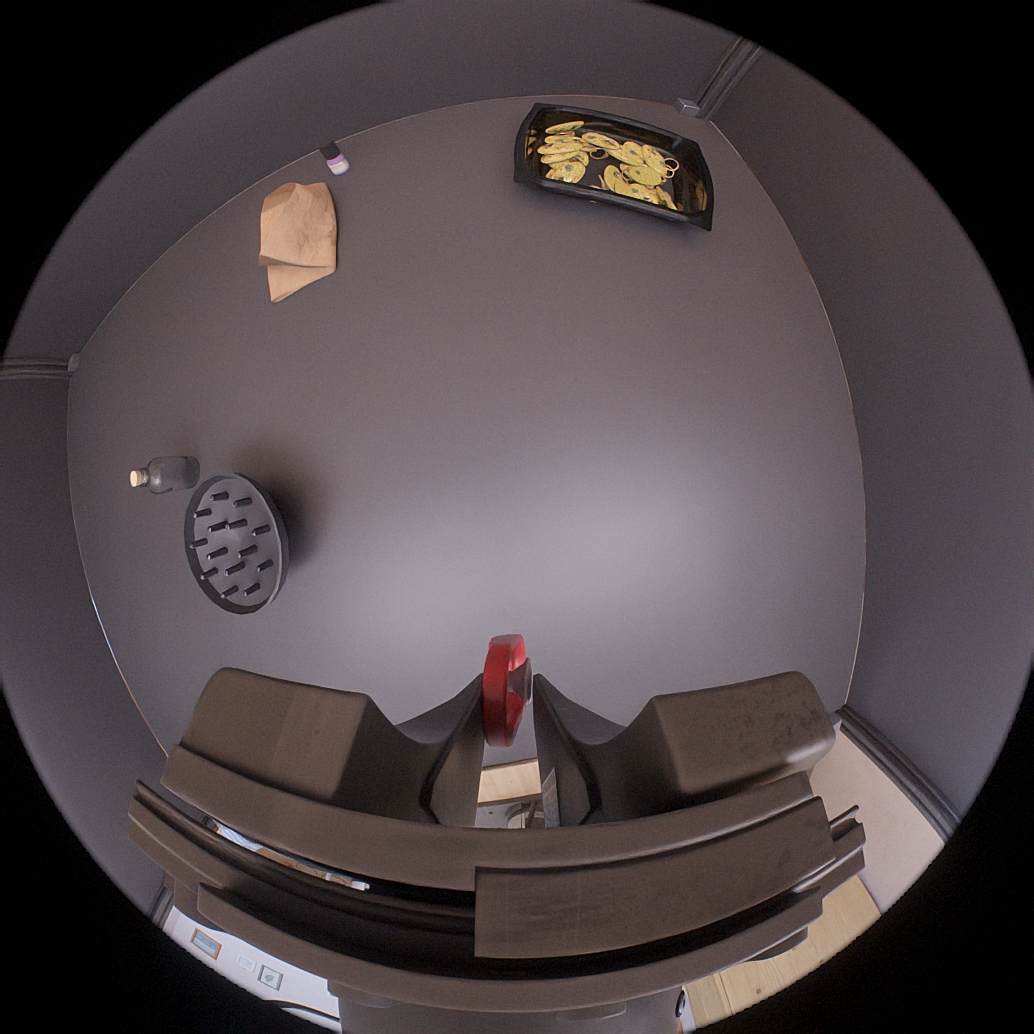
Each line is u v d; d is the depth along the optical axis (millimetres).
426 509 349
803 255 299
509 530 353
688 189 276
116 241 150
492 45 138
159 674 382
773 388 334
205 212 259
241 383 323
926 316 147
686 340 327
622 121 235
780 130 159
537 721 115
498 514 351
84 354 285
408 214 299
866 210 141
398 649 371
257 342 317
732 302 319
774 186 260
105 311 264
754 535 359
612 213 302
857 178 114
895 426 265
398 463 342
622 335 326
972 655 135
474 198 298
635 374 332
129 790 252
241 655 373
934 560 227
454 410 336
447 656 373
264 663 374
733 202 293
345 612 364
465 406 335
